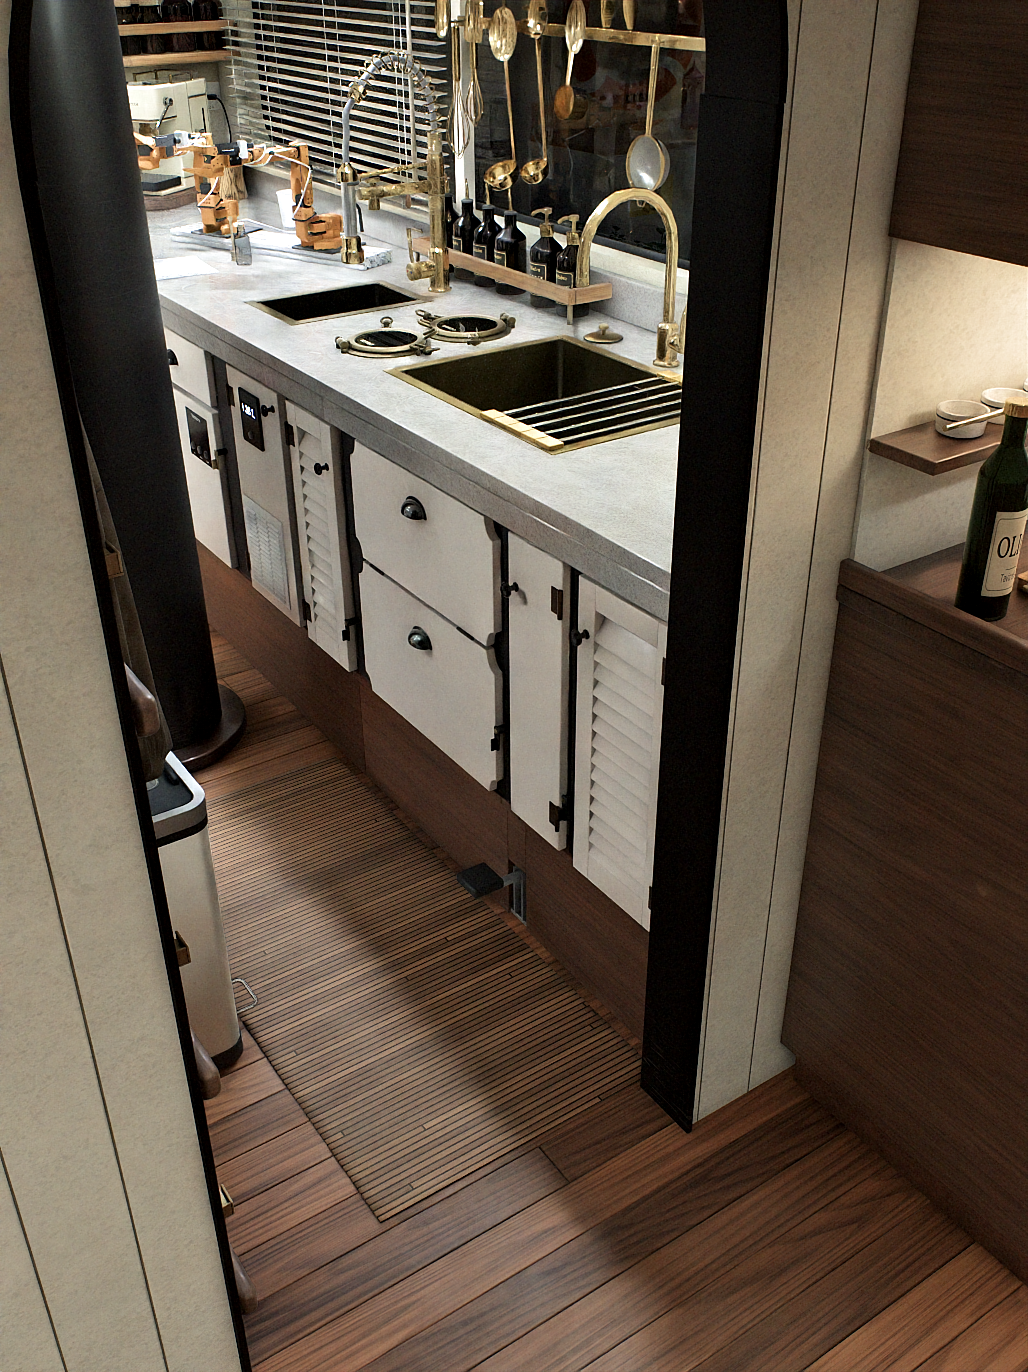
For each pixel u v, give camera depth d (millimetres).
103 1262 1497
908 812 1754
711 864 1822
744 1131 2103
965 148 1392
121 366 2562
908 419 1657
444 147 4777
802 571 1682
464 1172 2033
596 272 2876
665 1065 2091
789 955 2065
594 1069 2213
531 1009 2335
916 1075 1897
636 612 1852
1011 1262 1874
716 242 1458
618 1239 1933
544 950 2474
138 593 2790
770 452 1554
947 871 1725
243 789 2931
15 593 1105
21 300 1009
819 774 1882
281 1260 1907
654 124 5126
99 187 2403
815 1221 1957
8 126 954
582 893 2292
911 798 1741
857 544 1706
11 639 1120
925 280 1566
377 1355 1780
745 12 1317
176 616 2868
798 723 1817
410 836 2777
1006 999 1704
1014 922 1653
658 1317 1828
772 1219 1961
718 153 1416
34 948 1265
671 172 4785
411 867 2686
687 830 1845
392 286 3129
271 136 4169
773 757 1817
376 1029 2296
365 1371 1760
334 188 3655
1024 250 1369
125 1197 1473
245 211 3952
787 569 1663
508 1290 1863
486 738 2362
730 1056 2094
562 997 2360
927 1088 1885
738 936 1959
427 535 2323
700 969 1922
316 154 3727
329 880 2652
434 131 2922
